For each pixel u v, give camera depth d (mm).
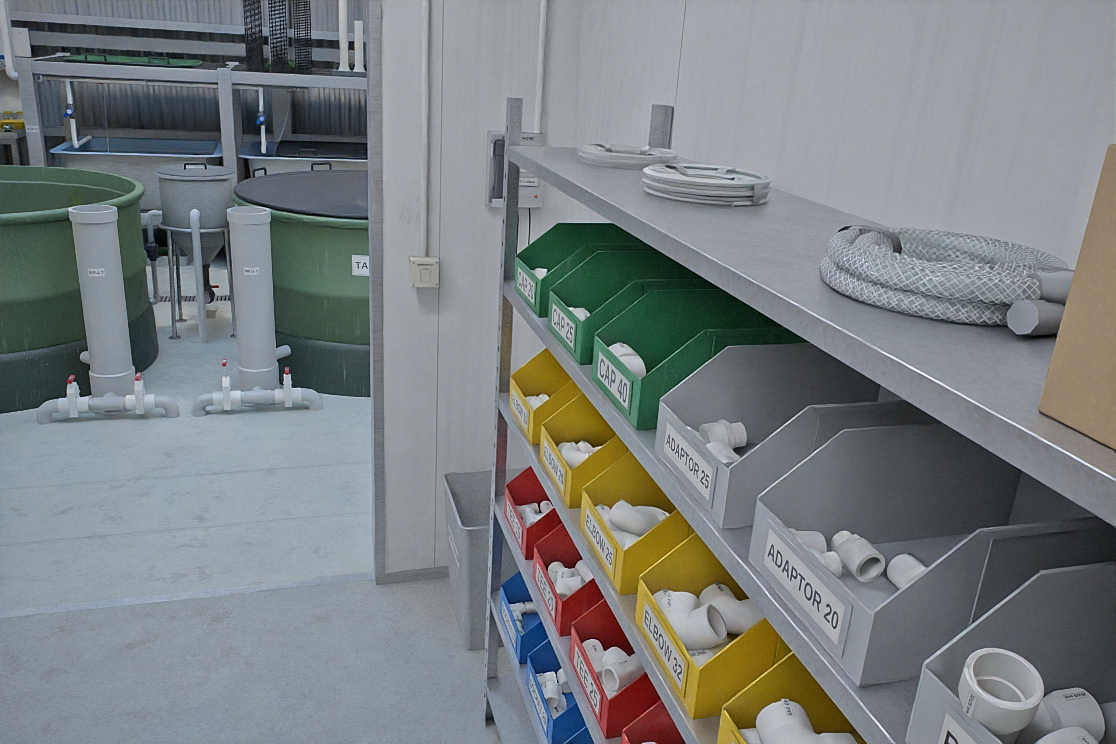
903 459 982
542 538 1961
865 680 785
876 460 972
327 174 5447
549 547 1893
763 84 1607
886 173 1285
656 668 1224
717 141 1788
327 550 3230
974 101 1114
